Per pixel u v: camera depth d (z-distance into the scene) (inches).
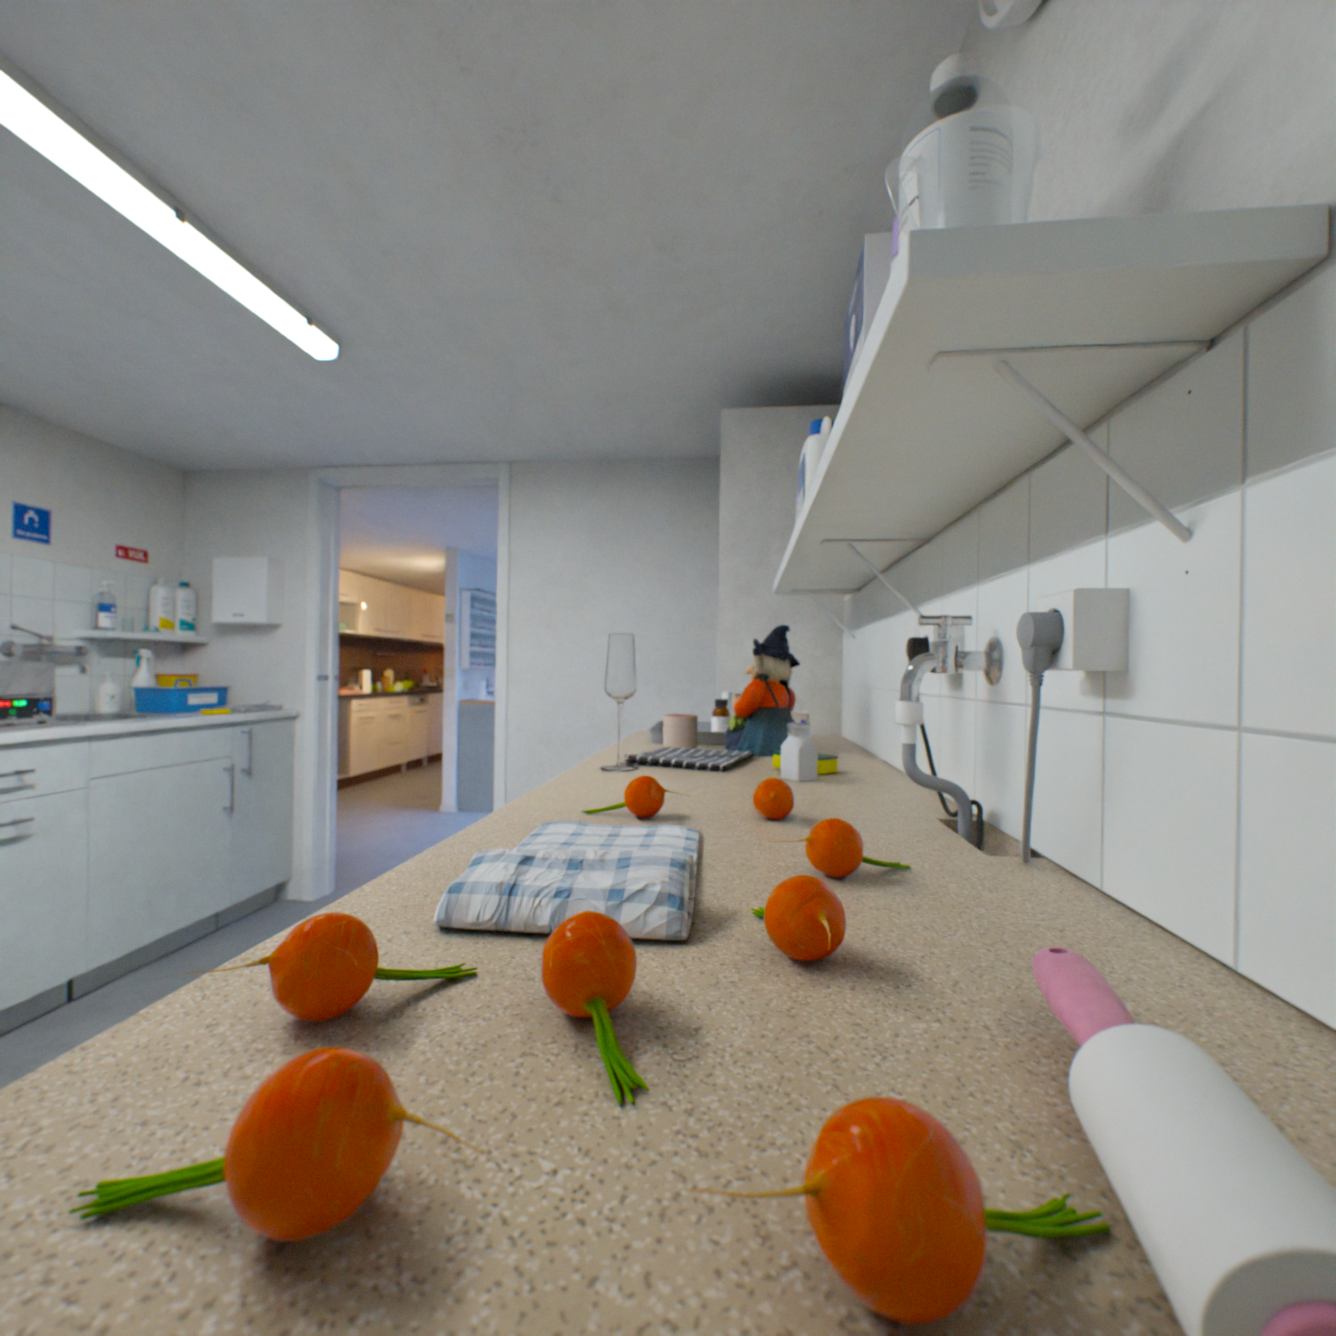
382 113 43.49
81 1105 10.40
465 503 145.26
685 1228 8.27
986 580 32.12
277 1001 12.45
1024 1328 7.07
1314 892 13.65
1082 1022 11.10
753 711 57.96
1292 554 14.32
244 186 50.31
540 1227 8.25
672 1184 8.98
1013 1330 7.04
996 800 30.46
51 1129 9.86
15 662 79.21
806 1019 13.33
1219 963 16.28
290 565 121.18
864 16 36.61
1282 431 14.64
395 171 48.55
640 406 90.78
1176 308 15.79
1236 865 15.79
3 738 72.25
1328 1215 6.18
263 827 113.24
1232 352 16.17
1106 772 21.41
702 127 44.22
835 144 45.46
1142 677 19.58
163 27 37.86
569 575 114.67
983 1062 11.94
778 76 40.36
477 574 212.36
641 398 88.12
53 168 48.78
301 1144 7.60
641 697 113.05
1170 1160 7.25
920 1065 11.82
